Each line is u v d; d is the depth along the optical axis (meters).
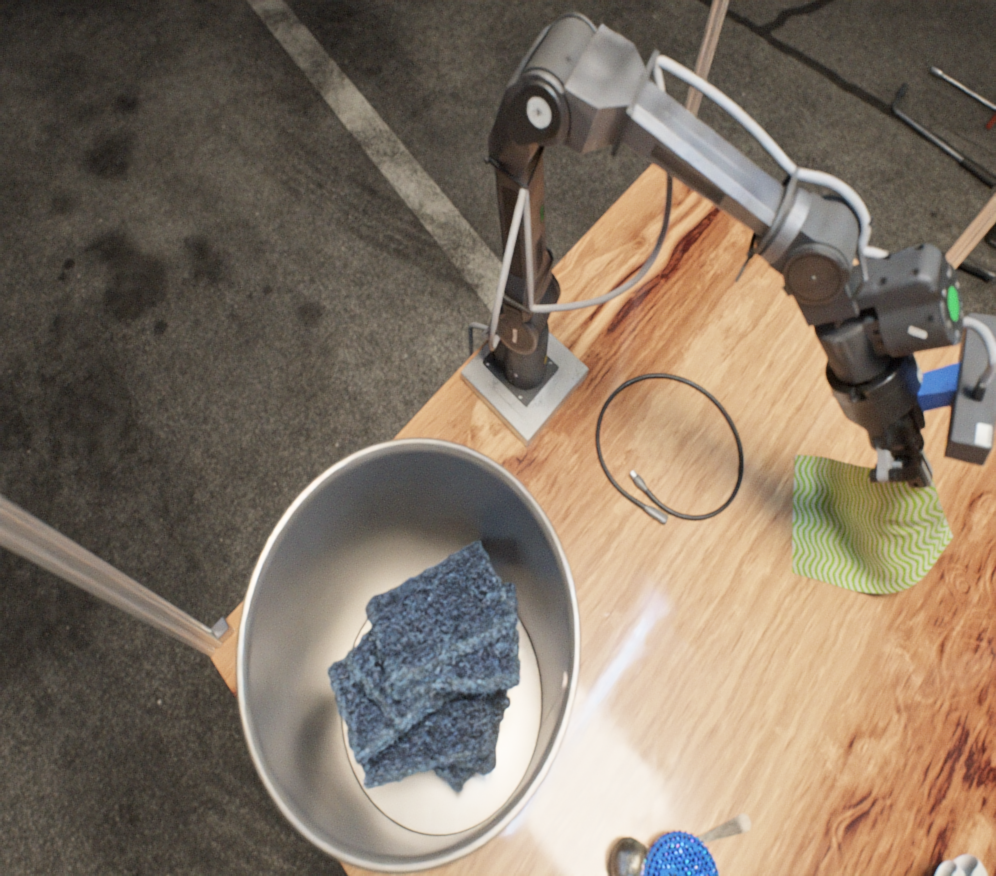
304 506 0.500
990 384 0.507
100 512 1.660
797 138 2.205
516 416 0.865
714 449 0.861
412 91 2.325
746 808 0.685
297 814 0.409
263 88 2.345
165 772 1.404
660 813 0.684
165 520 1.649
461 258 1.995
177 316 1.919
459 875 0.663
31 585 1.581
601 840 0.674
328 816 0.462
